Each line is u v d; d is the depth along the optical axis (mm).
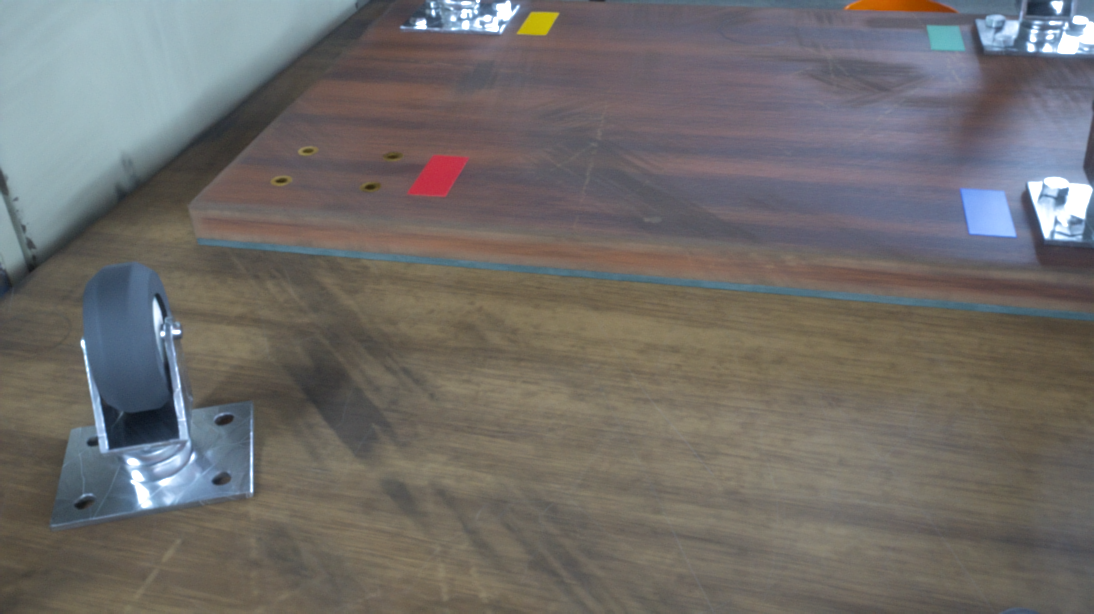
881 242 451
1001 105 560
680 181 504
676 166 517
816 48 638
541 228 473
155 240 522
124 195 587
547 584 332
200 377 428
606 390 411
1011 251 441
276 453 388
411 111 585
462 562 341
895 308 449
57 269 503
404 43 674
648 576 333
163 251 513
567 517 356
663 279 469
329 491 371
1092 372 408
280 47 731
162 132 614
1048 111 552
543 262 478
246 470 377
